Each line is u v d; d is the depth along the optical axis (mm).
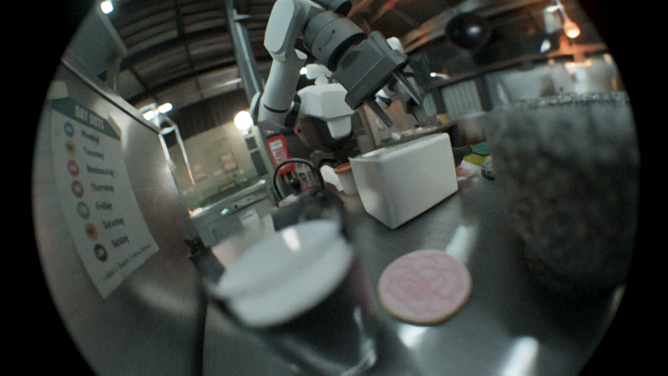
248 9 1540
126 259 77
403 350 77
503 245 111
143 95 1748
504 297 73
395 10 1341
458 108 2049
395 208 207
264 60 2936
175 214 226
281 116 386
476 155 283
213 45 1979
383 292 123
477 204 186
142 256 102
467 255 126
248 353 96
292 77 305
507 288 77
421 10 1274
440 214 205
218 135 3805
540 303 50
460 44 1235
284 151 1356
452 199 225
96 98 58
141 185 145
